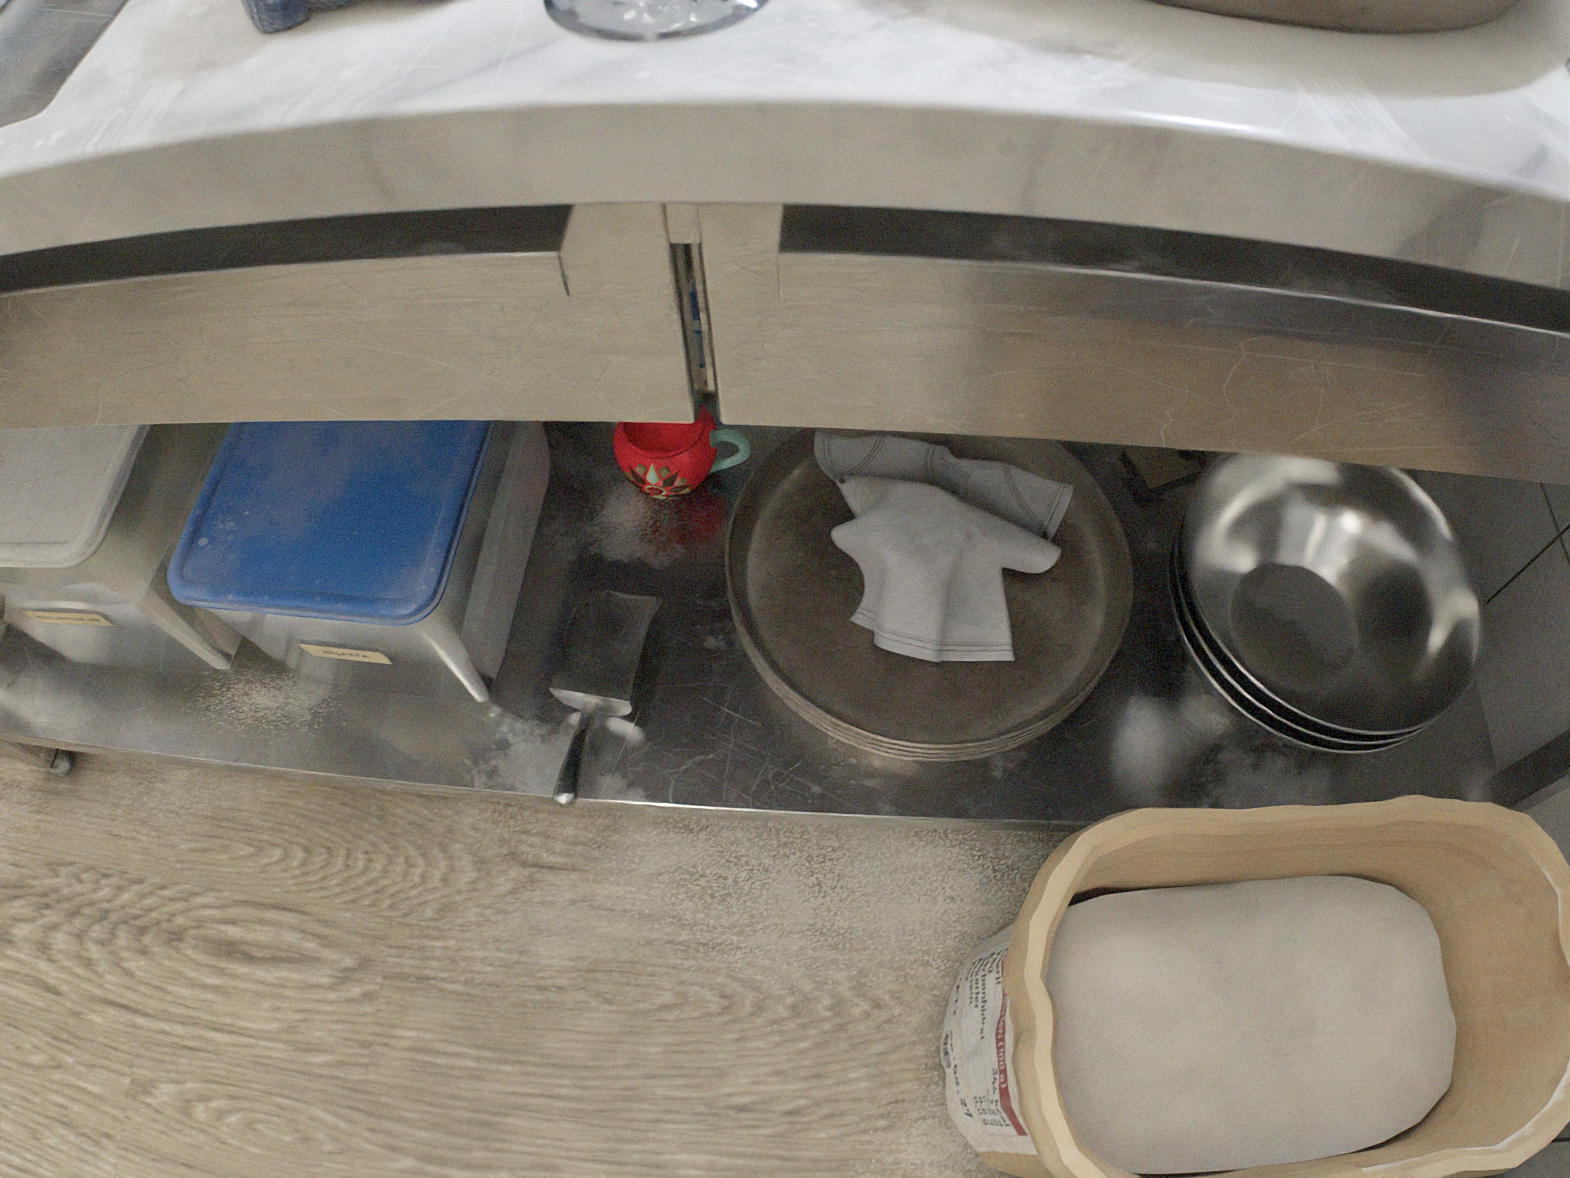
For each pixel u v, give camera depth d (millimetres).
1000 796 894
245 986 965
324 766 916
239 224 282
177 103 256
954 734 887
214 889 1018
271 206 272
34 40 296
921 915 1005
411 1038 944
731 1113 910
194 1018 944
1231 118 236
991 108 238
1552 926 547
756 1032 950
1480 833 582
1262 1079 652
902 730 890
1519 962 575
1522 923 577
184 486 868
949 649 926
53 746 948
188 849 1041
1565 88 260
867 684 913
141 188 262
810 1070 930
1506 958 590
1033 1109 516
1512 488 937
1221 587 927
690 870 1033
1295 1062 666
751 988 972
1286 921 698
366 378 388
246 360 378
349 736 931
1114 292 287
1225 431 385
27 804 1063
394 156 257
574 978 978
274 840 1049
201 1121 889
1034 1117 514
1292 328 291
